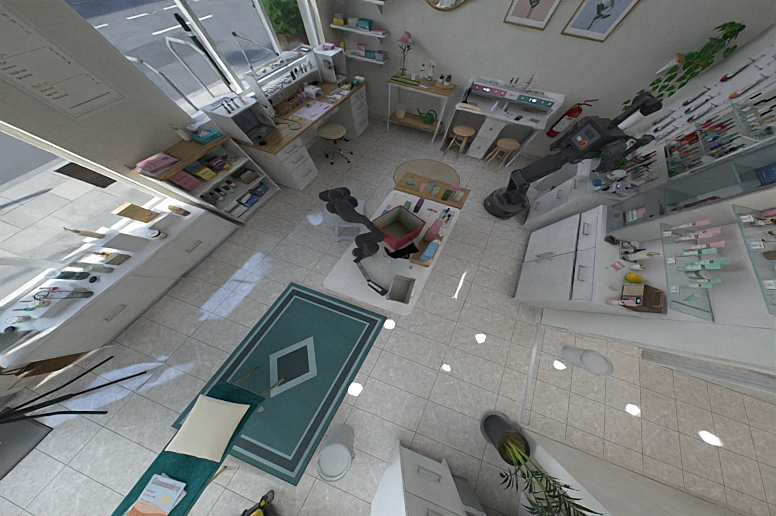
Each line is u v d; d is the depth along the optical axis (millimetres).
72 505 1260
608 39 1710
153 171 1382
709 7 1421
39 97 999
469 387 1664
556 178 2470
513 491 1399
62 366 1543
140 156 1426
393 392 1619
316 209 2396
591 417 1617
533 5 1668
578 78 2008
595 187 1643
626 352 1857
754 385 1284
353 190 2563
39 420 1428
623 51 1744
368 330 1815
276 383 1523
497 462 1463
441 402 1607
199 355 1660
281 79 2015
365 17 2119
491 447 1499
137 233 1615
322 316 1847
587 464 1299
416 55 2287
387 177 2700
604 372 1584
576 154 1481
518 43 1916
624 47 1721
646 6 1501
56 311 1319
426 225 1521
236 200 2145
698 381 1780
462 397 1630
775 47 1294
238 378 1600
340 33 2334
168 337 1706
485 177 2805
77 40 1015
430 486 1180
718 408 1695
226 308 1837
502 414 1590
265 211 2342
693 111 1577
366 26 2096
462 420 1562
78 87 1077
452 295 2011
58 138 1108
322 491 1348
